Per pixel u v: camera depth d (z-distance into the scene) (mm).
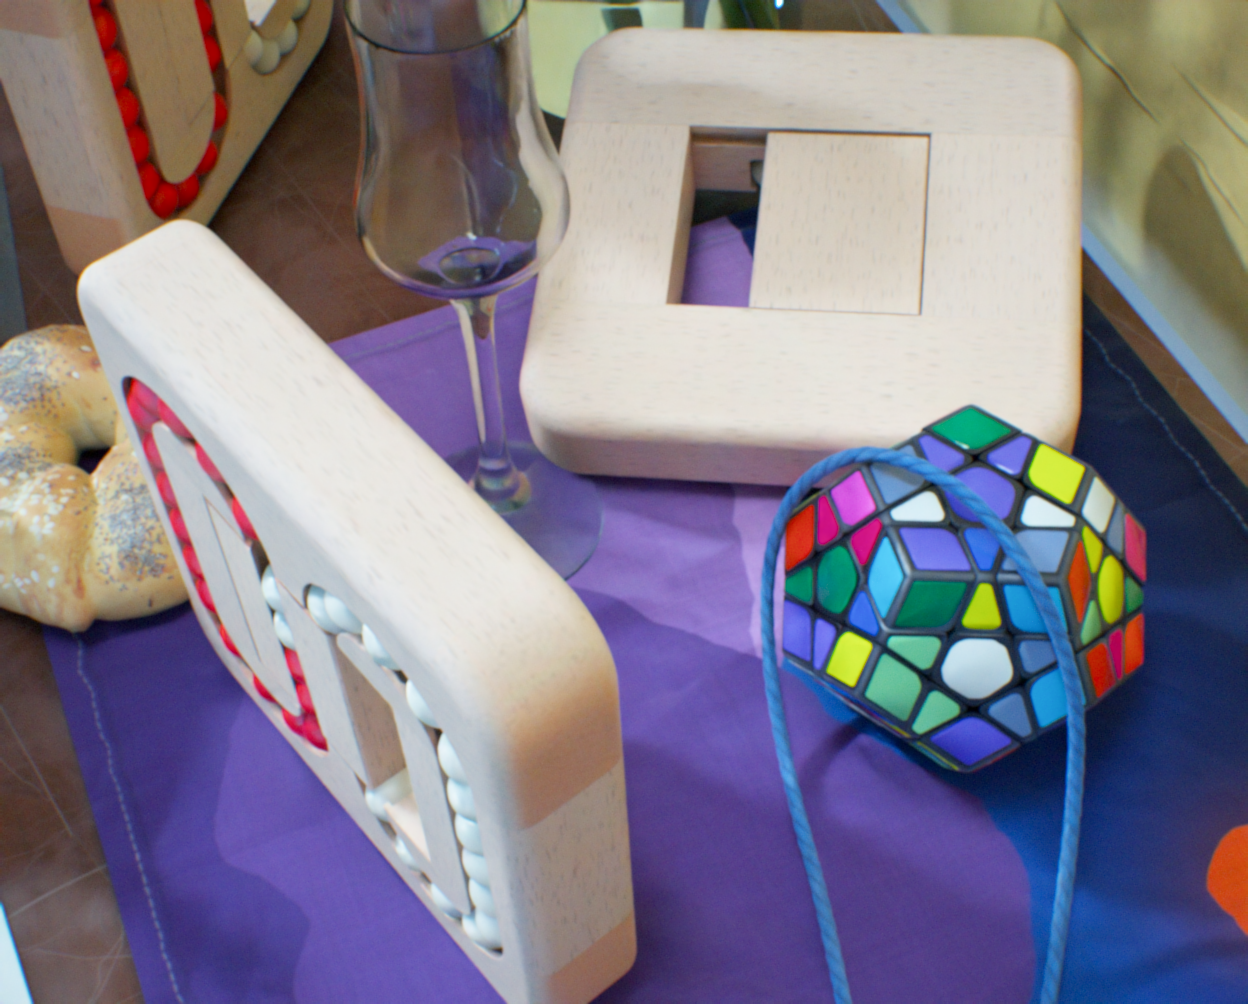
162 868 425
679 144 505
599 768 321
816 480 412
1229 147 502
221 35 532
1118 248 572
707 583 469
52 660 461
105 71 475
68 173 495
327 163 572
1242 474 488
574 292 484
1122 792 431
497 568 305
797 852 423
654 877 421
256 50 554
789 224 488
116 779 440
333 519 312
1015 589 383
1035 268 474
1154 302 563
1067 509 394
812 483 413
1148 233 554
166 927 416
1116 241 572
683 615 463
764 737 442
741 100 510
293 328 339
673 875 421
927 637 389
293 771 440
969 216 484
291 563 336
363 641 329
